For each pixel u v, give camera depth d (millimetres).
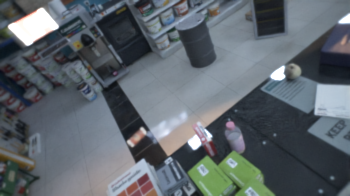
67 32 3252
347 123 888
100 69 3900
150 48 4313
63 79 4487
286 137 942
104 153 2744
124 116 3155
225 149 1012
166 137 2551
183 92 3051
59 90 4719
